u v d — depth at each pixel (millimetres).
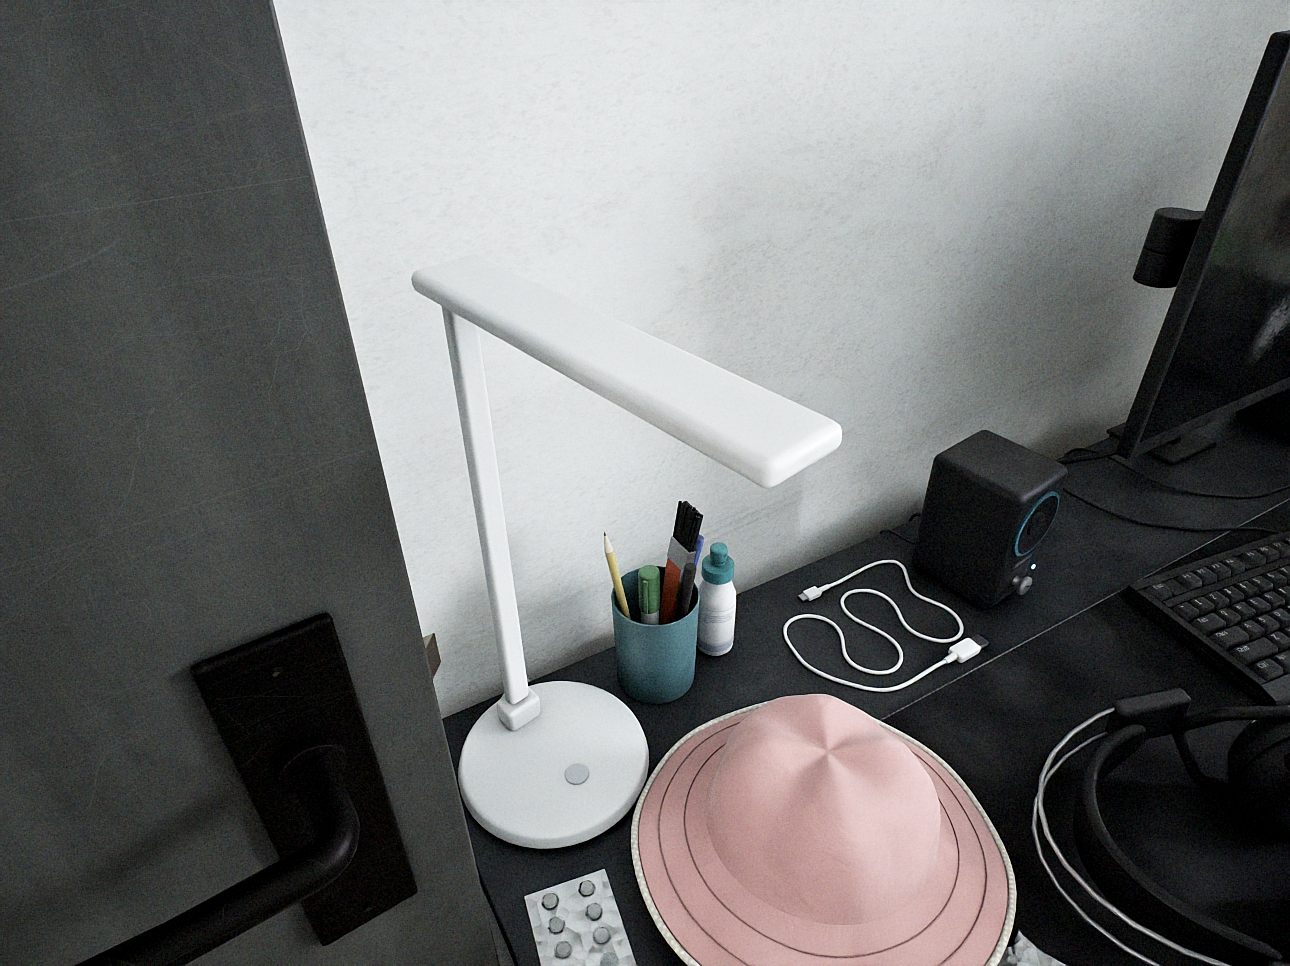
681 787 607
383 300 518
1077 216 928
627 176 576
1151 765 640
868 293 784
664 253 625
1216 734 663
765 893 515
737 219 650
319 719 346
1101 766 578
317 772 338
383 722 376
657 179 591
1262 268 645
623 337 374
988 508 732
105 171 222
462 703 734
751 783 525
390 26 448
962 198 797
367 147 471
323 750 346
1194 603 755
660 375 343
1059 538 873
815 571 836
